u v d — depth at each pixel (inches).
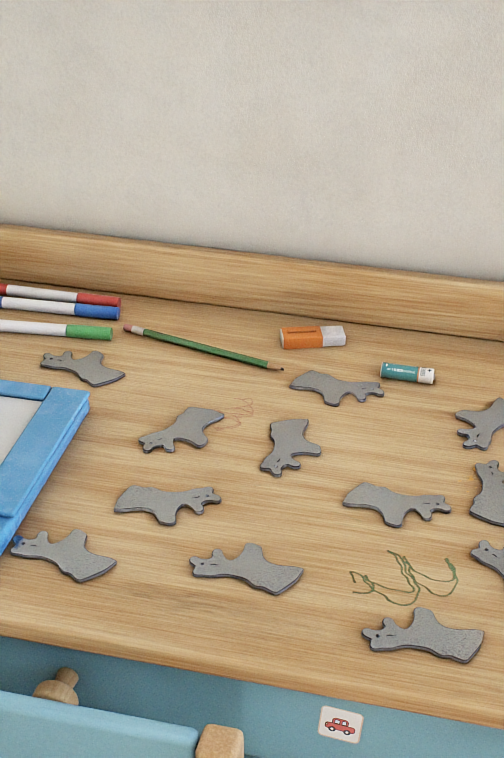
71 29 49.01
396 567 39.38
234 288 52.17
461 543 40.34
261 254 51.58
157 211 52.15
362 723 37.28
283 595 38.32
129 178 51.69
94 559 39.41
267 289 51.82
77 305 51.92
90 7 48.37
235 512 41.60
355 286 50.78
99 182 52.12
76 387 47.76
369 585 38.67
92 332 50.38
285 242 51.46
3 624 37.55
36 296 53.06
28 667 39.55
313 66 47.44
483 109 46.73
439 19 45.45
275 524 41.09
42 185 52.83
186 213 51.88
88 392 45.93
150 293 53.27
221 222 51.70
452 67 46.21
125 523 41.12
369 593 38.40
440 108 47.09
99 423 45.81
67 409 44.99
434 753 37.21
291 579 38.66
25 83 50.65
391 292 50.53
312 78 47.69
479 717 34.87
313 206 50.35
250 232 51.62
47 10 48.85
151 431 45.40
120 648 36.88
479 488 42.69
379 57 46.67
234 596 38.28
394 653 36.33
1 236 53.61
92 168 51.86
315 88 47.86
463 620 37.45
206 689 38.15
